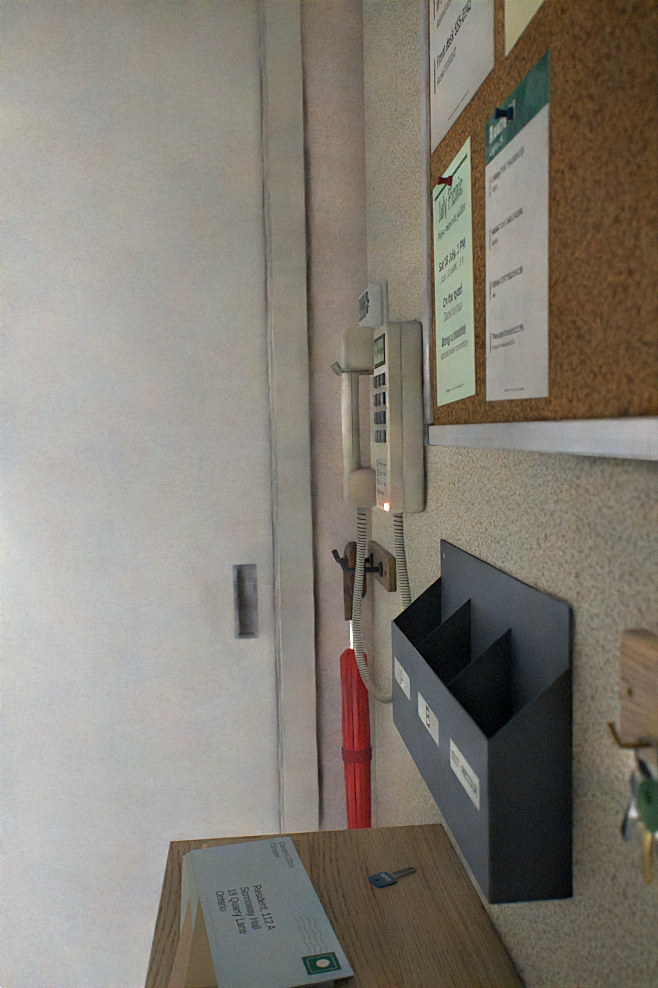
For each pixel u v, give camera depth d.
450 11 0.769
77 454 1.417
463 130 0.740
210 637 1.459
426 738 0.744
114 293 1.405
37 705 1.438
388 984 0.676
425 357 0.894
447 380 0.819
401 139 1.077
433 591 0.910
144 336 1.414
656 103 0.402
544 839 0.561
